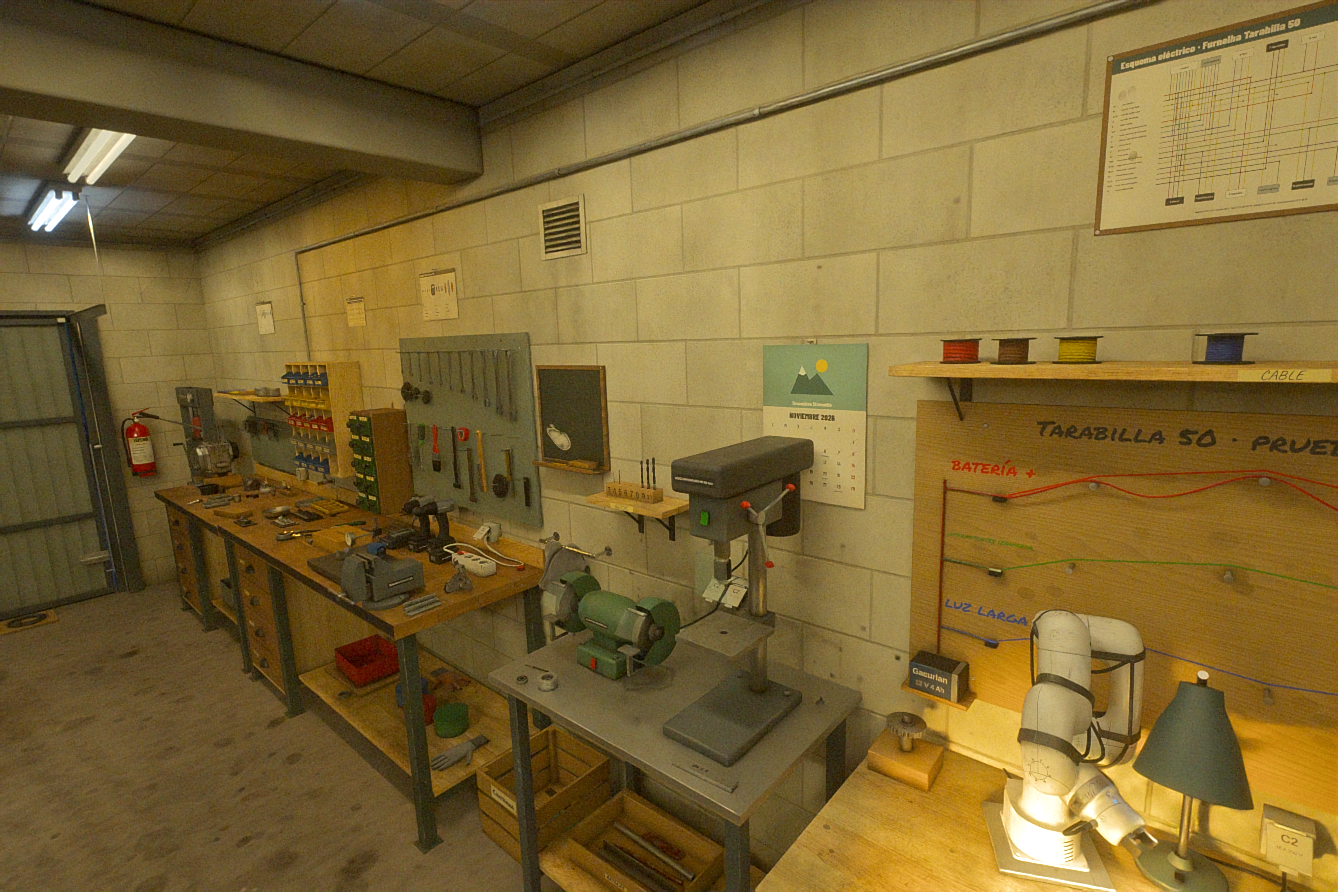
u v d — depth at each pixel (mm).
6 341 4436
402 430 3155
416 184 2825
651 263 1996
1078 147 1238
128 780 2779
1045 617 1154
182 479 5209
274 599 3110
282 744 2991
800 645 1842
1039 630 1155
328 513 3546
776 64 1623
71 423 4721
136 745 3026
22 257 4419
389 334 3199
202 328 5223
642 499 2032
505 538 2761
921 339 1488
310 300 3783
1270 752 1165
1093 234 1243
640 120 1940
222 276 4798
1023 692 1434
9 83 1525
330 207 3422
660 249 1964
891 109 1455
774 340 1747
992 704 1507
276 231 3969
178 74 1760
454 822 2466
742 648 1482
